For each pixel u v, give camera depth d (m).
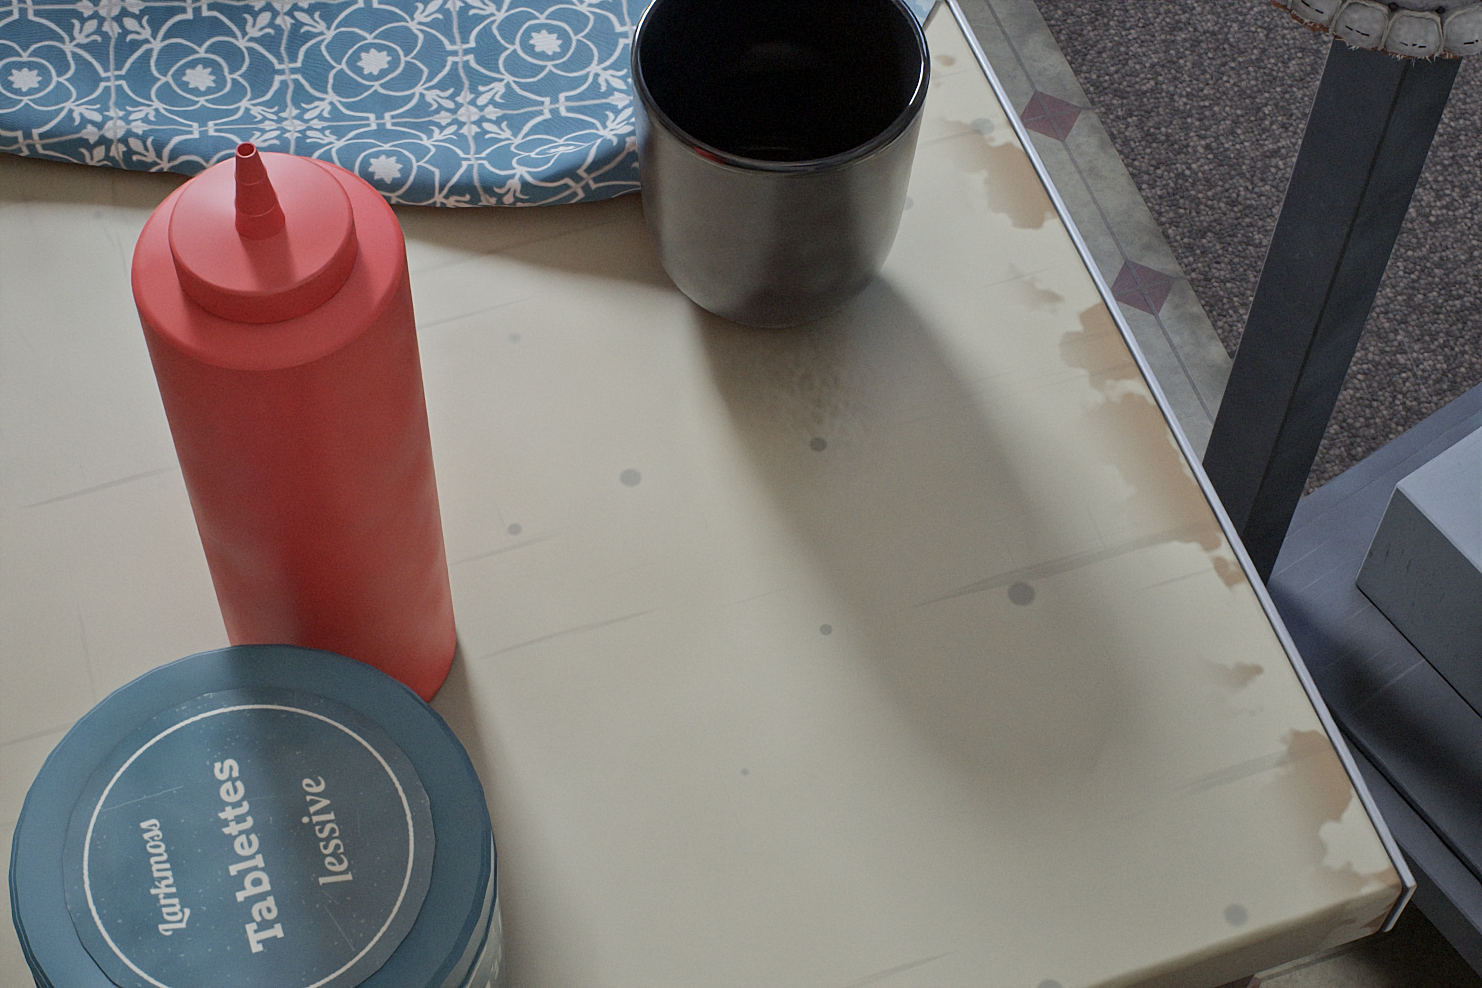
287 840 0.537
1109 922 0.612
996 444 0.686
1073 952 0.608
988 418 0.691
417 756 0.548
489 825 0.542
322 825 0.539
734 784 0.630
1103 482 0.680
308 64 0.751
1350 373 1.765
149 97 0.737
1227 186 1.853
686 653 0.650
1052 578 0.664
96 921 0.526
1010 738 0.639
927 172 0.737
